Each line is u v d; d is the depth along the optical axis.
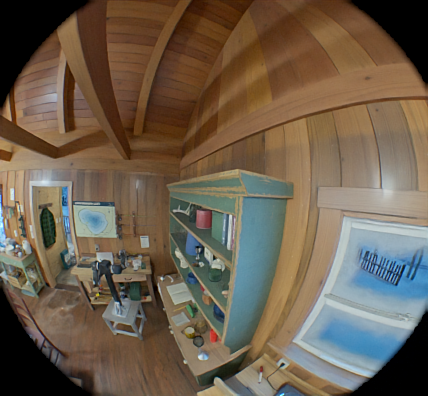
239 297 0.407
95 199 1.409
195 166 1.516
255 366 0.343
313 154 0.412
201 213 0.826
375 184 0.209
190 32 0.757
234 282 0.382
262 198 0.421
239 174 0.320
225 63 0.987
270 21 0.358
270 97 0.566
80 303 0.840
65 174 1.053
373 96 0.132
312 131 0.402
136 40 0.597
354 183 0.278
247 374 0.285
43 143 0.526
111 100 0.484
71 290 0.941
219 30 0.803
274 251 0.498
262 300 0.510
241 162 0.801
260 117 0.617
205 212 0.823
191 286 0.889
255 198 0.401
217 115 1.094
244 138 0.759
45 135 0.652
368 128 0.201
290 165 0.510
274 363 0.326
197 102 1.667
